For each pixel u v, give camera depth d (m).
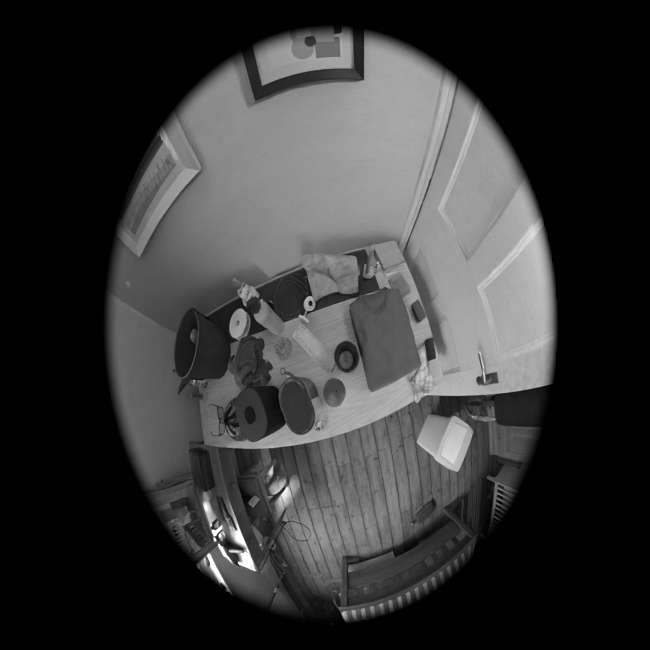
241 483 0.754
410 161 0.417
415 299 0.699
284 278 0.796
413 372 0.570
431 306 0.771
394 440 1.161
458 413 1.111
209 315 0.795
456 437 0.689
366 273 0.730
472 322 0.448
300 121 0.267
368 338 0.609
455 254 0.486
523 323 0.174
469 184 0.282
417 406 1.220
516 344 0.210
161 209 0.198
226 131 0.195
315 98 0.214
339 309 0.718
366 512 0.962
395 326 0.612
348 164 0.430
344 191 0.530
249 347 0.613
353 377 0.629
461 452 0.611
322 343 0.681
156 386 0.495
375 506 0.973
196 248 0.449
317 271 0.644
